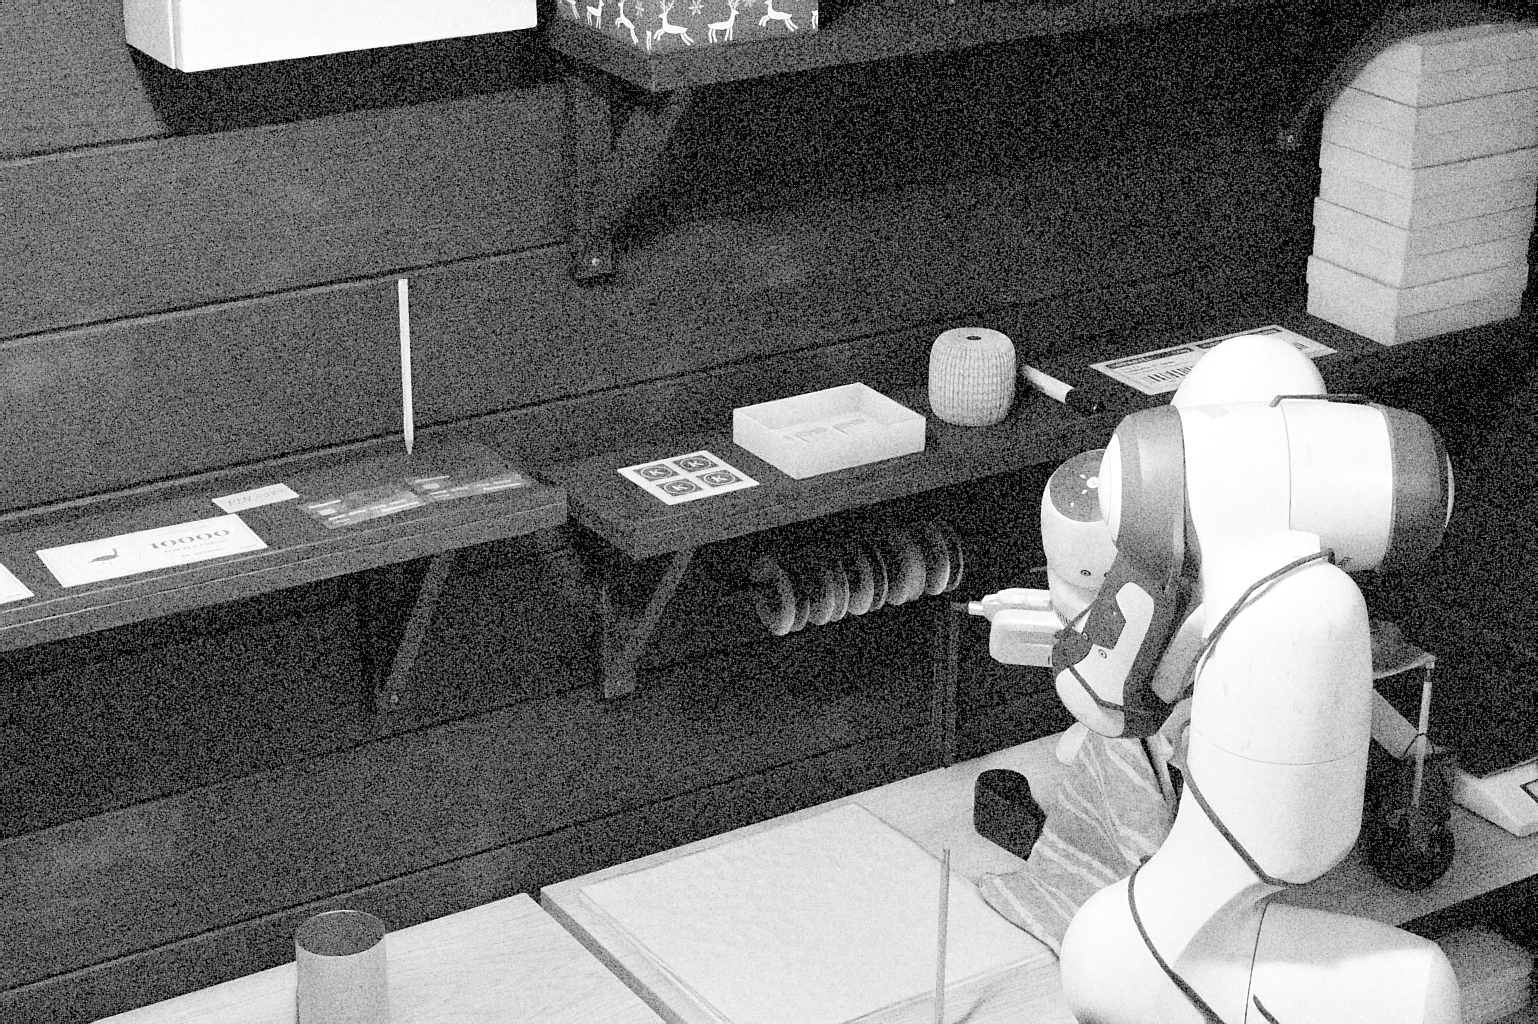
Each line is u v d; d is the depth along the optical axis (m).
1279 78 2.709
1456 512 2.985
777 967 2.426
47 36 2.066
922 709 2.755
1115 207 2.675
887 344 2.582
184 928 2.382
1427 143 2.659
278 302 2.237
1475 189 2.713
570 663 2.508
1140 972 1.841
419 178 2.268
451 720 2.465
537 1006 2.392
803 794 2.708
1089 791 2.515
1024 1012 2.395
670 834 2.635
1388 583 3.063
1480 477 2.946
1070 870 2.564
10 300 2.118
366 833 2.450
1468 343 2.746
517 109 2.296
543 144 2.319
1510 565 2.934
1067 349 2.702
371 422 2.318
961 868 2.612
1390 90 2.662
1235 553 1.770
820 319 2.531
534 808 2.539
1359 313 2.756
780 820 2.689
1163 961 1.828
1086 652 2.123
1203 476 1.773
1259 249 2.795
